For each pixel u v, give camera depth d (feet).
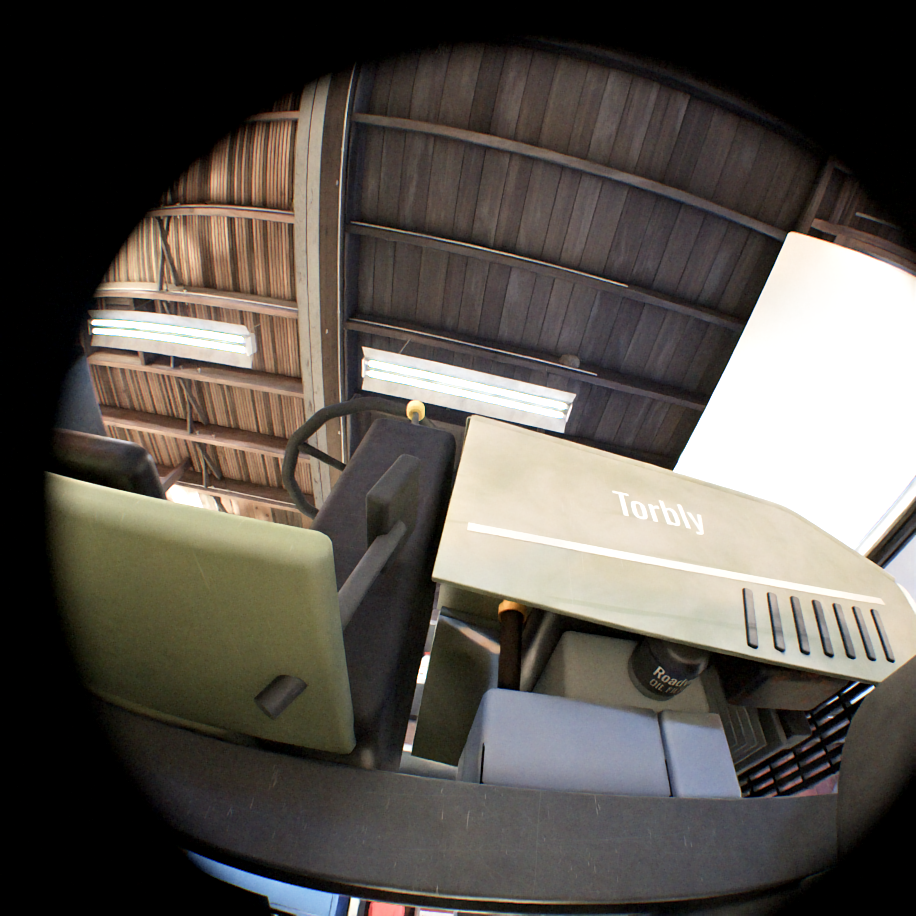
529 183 7.726
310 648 0.704
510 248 8.538
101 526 0.529
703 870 1.029
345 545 1.358
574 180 7.659
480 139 6.669
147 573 0.593
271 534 0.572
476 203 7.991
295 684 0.774
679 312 8.552
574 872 0.982
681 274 8.721
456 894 0.899
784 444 3.929
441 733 2.448
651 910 1.651
